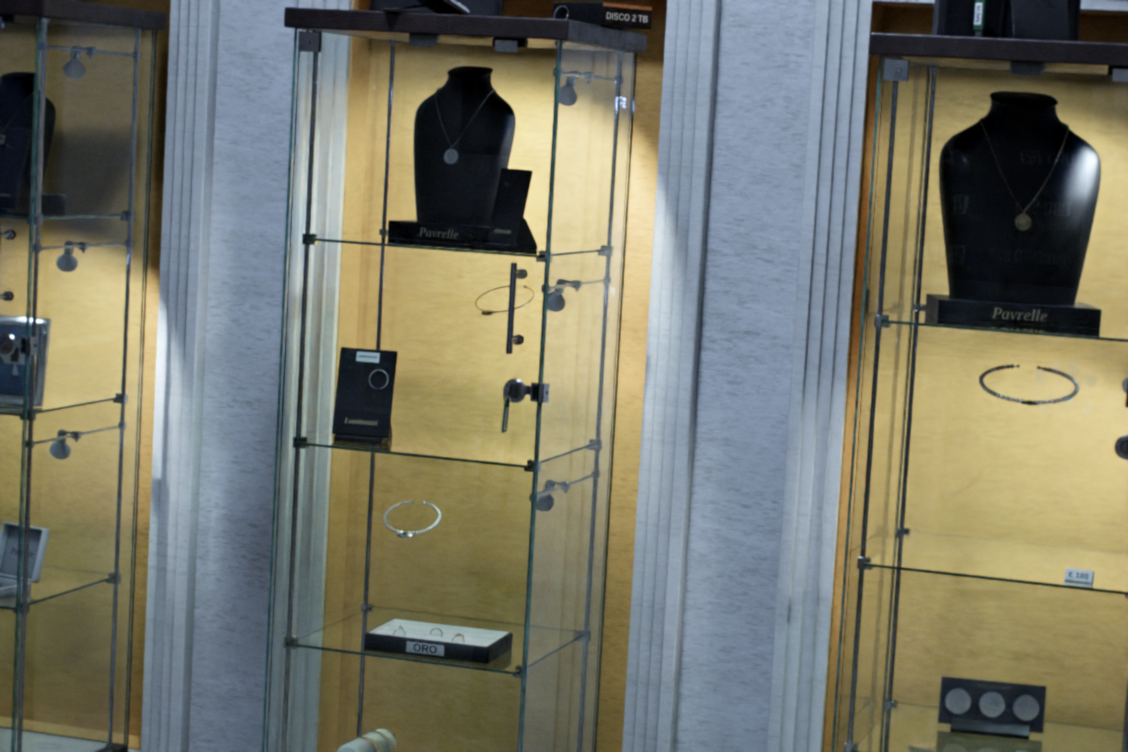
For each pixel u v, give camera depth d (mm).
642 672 4047
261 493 4259
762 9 3922
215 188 4241
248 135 4214
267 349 4234
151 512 4310
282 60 4184
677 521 3995
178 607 4287
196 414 4259
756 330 3966
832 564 3941
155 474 4302
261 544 4267
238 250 4237
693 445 4011
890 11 3936
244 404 4256
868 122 3894
